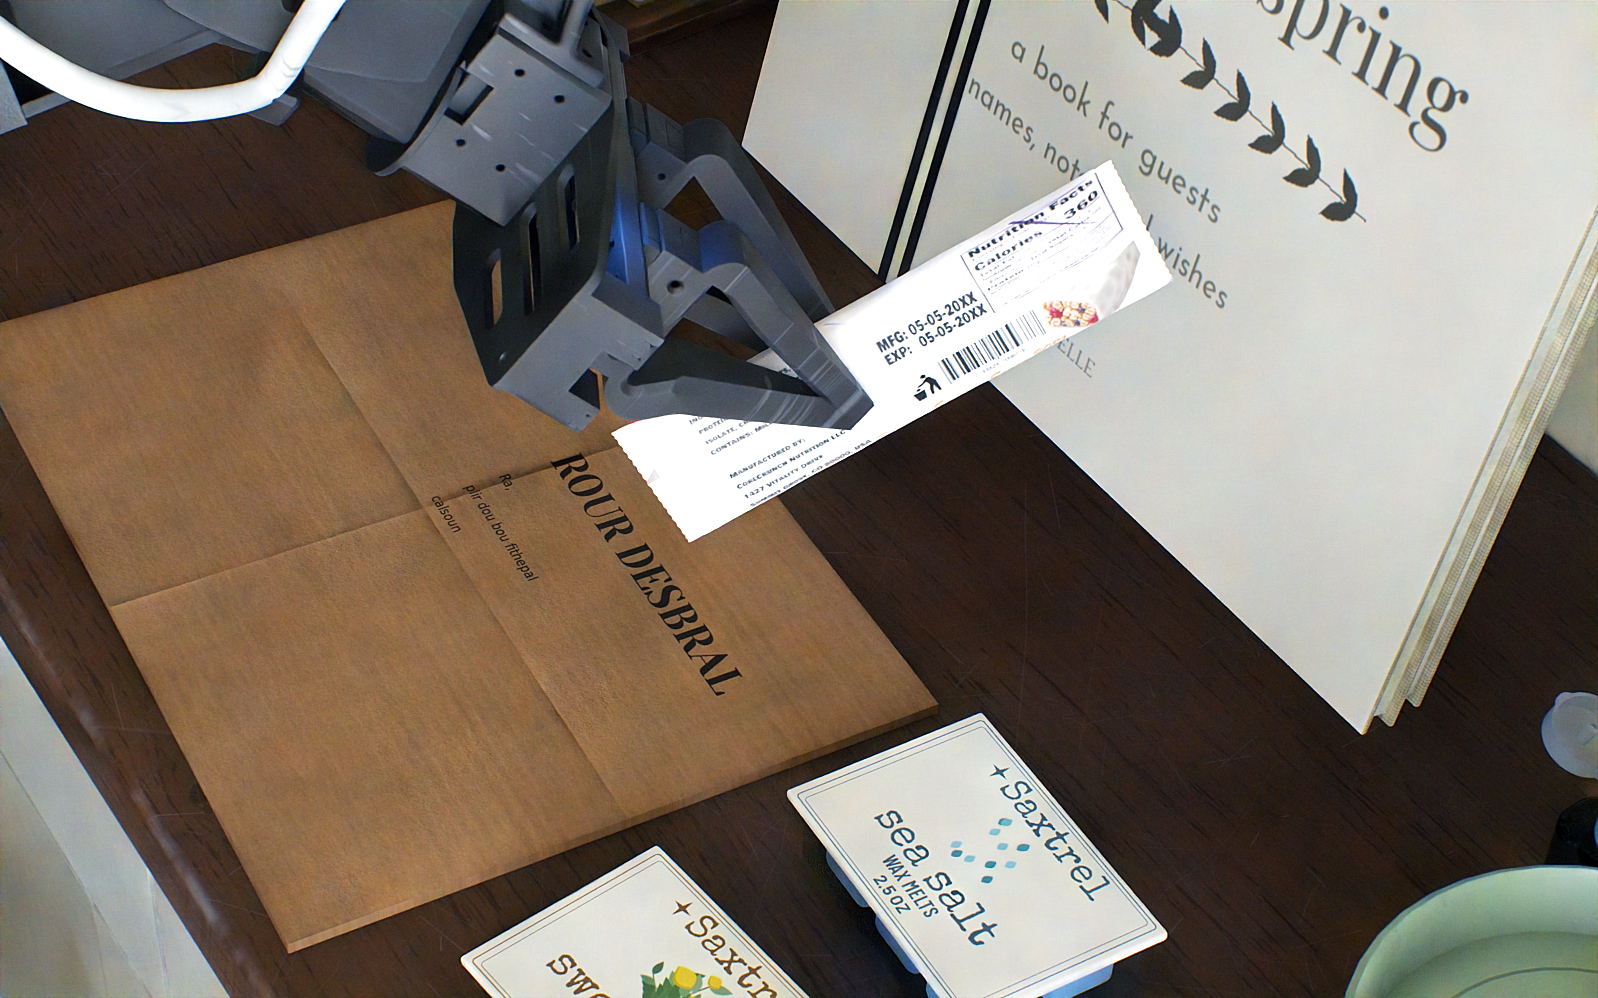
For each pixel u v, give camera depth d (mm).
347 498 975
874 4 960
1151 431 886
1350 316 815
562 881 865
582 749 898
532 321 708
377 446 995
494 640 930
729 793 893
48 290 1054
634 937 812
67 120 1130
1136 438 892
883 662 931
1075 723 921
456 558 957
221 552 954
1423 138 784
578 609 942
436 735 899
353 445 995
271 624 931
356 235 1079
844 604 949
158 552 953
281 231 1085
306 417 1004
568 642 931
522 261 733
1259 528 856
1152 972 850
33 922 1284
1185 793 901
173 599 937
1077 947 816
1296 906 870
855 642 937
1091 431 907
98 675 917
